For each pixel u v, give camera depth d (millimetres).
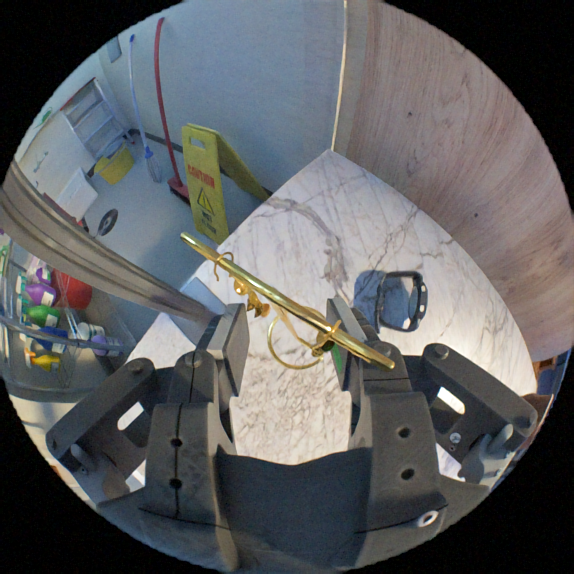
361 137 315
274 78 418
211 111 718
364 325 79
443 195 289
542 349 182
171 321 250
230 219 1132
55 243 54
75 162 1117
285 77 399
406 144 263
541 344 188
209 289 248
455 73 73
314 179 300
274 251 269
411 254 261
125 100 951
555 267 98
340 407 214
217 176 656
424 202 338
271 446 203
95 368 757
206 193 779
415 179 312
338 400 217
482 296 237
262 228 279
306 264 263
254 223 282
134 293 126
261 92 498
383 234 270
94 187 1338
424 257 259
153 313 1005
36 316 337
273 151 760
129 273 112
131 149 1479
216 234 977
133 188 1284
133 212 1209
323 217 280
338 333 50
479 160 172
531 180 89
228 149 618
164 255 1095
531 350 244
